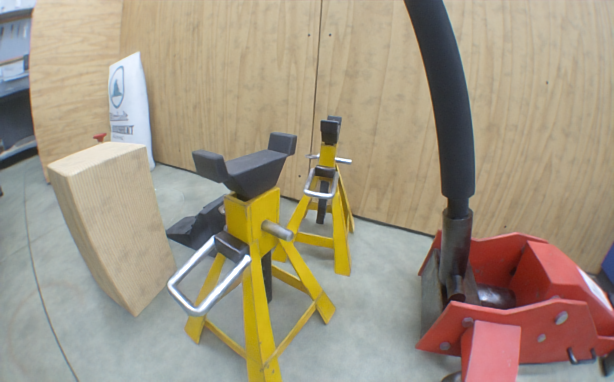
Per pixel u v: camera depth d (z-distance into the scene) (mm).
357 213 654
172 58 727
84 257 276
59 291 274
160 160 1000
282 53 557
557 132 301
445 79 189
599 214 255
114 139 875
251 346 215
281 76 587
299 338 314
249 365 219
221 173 157
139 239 305
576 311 115
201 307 160
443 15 161
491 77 356
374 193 607
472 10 306
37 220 452
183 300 165
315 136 618
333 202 442
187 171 942
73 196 186
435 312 256
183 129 840
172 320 311
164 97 825
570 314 121
